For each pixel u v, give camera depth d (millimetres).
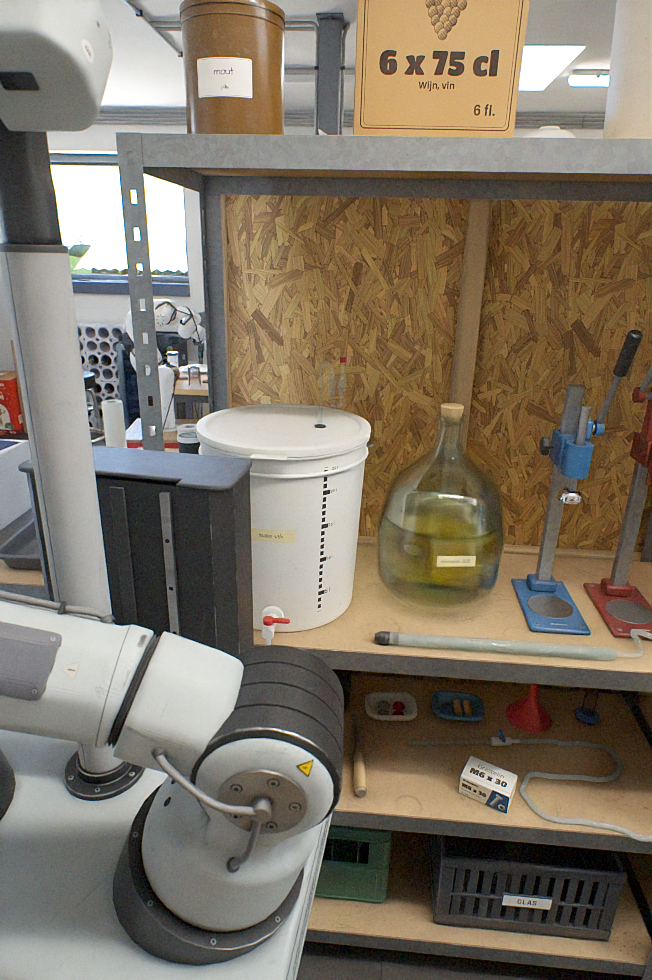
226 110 870
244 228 1341
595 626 1226
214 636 711
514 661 1114
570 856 1589
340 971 1444
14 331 503
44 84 391
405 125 929
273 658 516
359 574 1402
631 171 816
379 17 881
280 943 527
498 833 1261
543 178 1181
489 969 1456
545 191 1225
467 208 1289
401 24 882
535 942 1401
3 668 437
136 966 507
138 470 681
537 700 1525
